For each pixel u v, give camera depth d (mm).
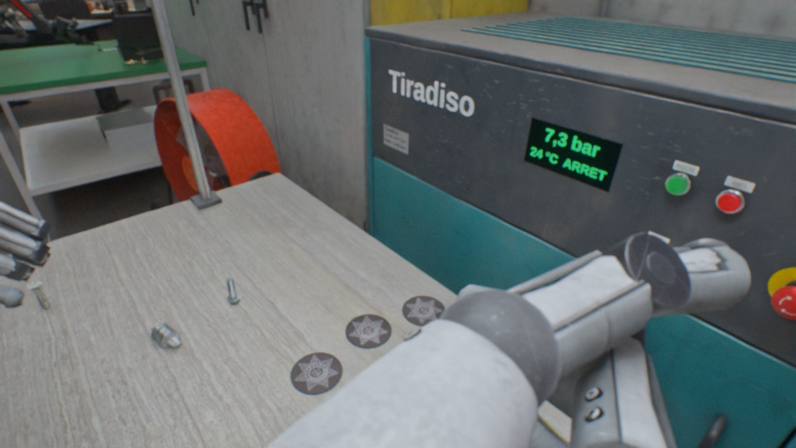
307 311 736
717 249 101
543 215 744
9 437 536
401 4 1310
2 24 2229
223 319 718
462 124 820
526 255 805
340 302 756
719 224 538
